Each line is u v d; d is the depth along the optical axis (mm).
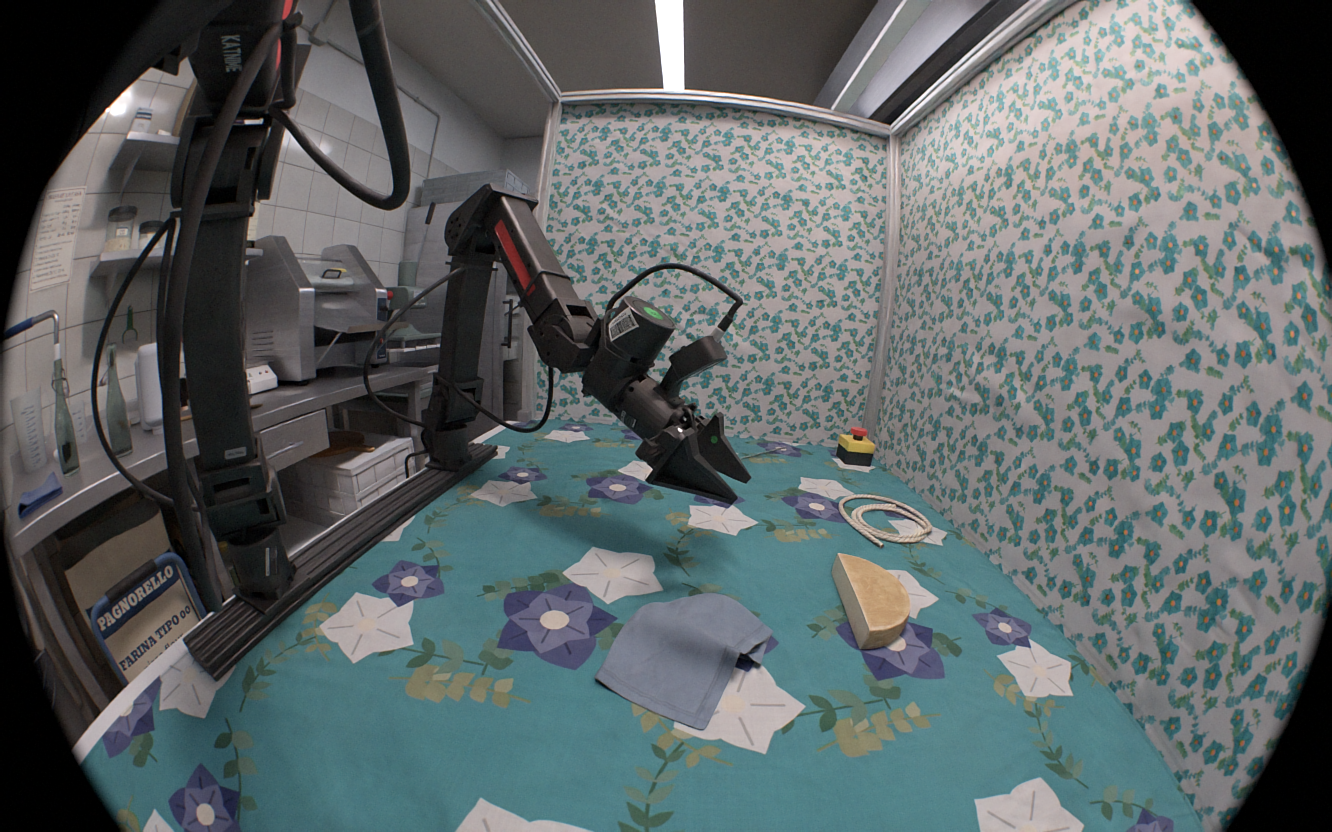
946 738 220
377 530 412
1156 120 110
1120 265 247
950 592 418
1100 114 193
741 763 222
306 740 155
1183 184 114
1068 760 154
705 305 961
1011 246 453
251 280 916
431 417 580
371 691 222
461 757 196
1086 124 226
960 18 452
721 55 1669
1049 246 368
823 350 970
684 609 353
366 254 1698
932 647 328
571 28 1419
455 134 2162
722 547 515
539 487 639
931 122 615
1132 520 240
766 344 976
